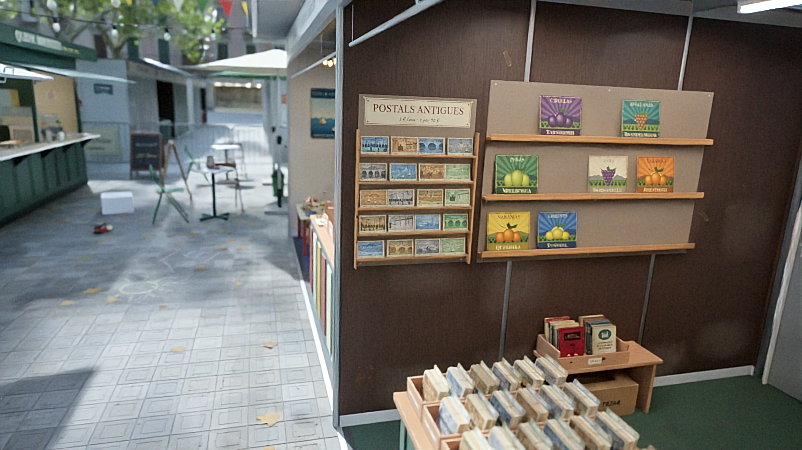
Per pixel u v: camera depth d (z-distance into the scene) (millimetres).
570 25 2718
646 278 3246
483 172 2778
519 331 3084
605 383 3096
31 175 7690
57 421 2859
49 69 6661
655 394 3382
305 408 3073
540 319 3104
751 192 3310
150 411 2983
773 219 3413
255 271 5458
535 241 2961
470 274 2906
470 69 2630
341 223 2646
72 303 4445
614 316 3248
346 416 2904
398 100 2560
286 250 6262
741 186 3276
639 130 2938
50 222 7104
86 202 8474
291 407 3077
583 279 3119
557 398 1644
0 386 3170
